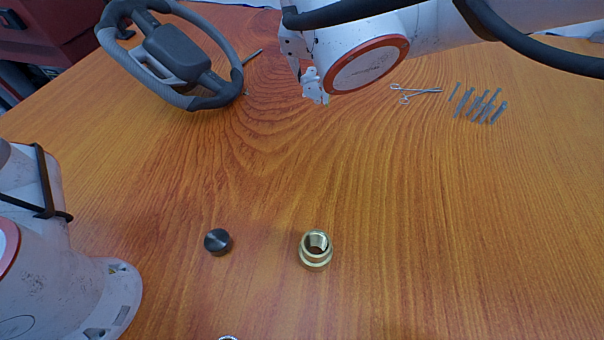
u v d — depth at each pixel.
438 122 0.674
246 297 0.419
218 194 0.540
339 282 0.433
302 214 0.511
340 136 0.644
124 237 0.483
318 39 0.206
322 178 0.565
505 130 0.655
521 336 0.385
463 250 0.466
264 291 0.425
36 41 1.163
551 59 0.113
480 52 0.892
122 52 0.546
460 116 0.689
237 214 0.512
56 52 1.270
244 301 0.416
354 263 0.452
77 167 0.586
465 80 0.790
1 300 0.243
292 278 0.437
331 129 0.660
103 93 0.756
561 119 0.680
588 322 0.396
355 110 0.705
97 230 0.492
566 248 0.467
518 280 0.434
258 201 0.530
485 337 0.385
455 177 0.565
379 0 0.074
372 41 0.184
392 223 0.499
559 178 0.563
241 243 0.475
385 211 0.515
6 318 0.253
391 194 0.539
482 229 0.490
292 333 0.389
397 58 0.222
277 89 0.765
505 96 0.741
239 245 0.473
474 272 0.442
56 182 0.379
